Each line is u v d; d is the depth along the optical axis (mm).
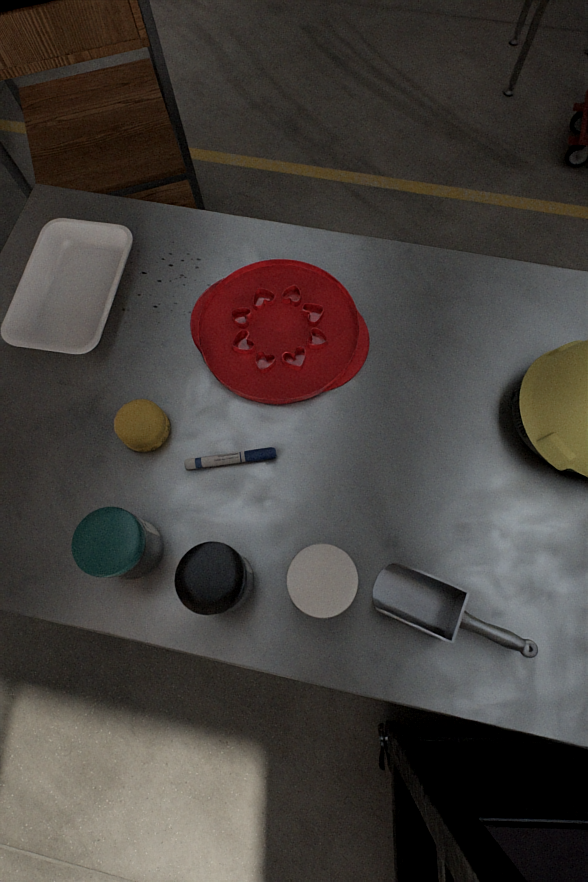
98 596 650
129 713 1366
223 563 564
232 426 727
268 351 765
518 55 2012
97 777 1317
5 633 1440
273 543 669
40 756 1335
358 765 1317
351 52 2248
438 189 1972
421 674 613
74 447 720
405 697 605
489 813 723
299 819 1279
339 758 1323
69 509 689
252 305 793
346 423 726
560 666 614
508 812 727
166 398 744
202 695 1379
